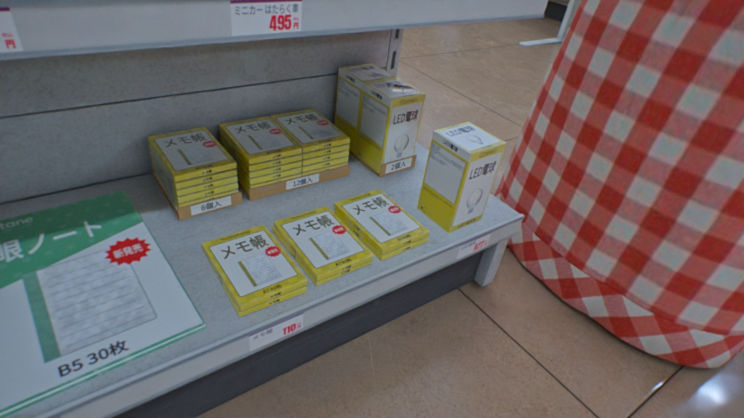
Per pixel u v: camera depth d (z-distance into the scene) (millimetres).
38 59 486
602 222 639
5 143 511
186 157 555
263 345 458
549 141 705
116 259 481
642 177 583
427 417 549
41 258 470
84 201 551
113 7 291
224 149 581
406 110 644
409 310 660
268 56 634
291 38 639
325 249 515
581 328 691
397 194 653
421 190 611
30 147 527
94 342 400
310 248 514
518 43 1961
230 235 516
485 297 721
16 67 479
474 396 579
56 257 474
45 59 490
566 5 2334
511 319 690
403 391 573
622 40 570
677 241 576
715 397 619
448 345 638
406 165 706
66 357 385
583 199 660
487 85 1499
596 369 634
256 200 604
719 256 556
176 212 563
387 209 590
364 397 560
